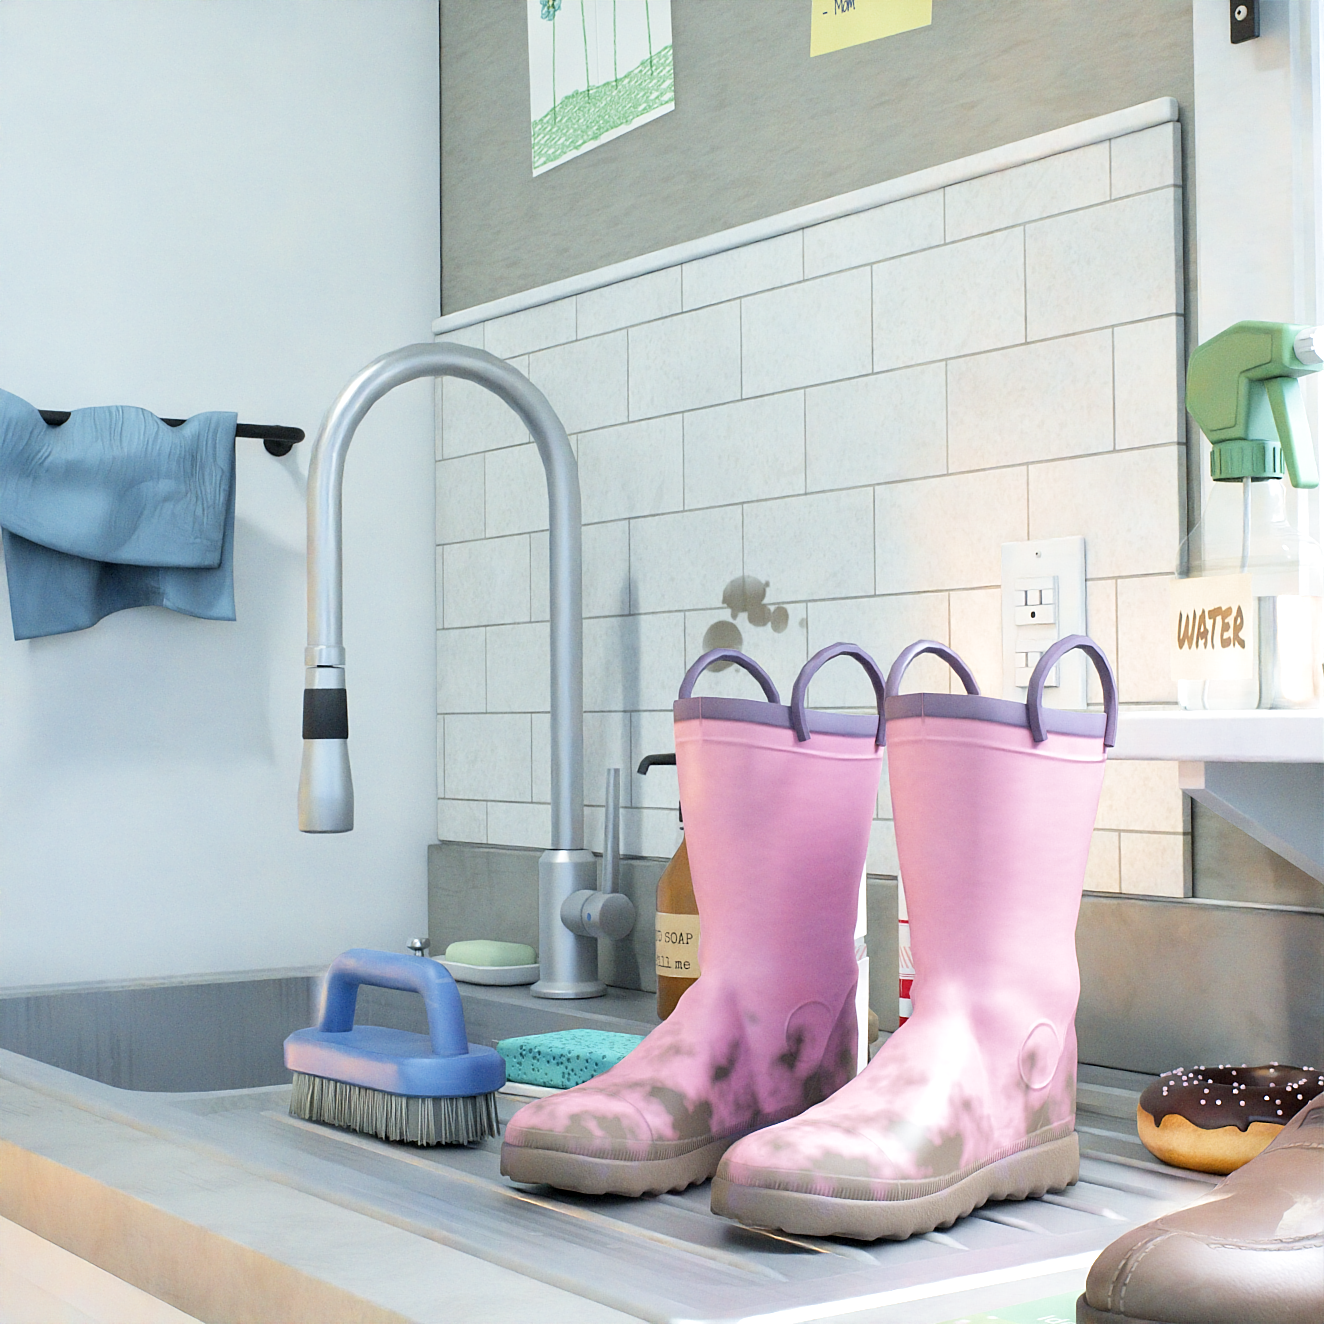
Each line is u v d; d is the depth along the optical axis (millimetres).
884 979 1545
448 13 2091
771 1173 928
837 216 1607
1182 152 1358
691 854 1121
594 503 1865
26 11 1886
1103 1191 1040
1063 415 1424
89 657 1903
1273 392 1162
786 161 1674
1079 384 1413
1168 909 1335
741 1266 898
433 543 2084
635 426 1816
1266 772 1164
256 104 1998
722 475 1720
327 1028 1257
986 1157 992
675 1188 1036
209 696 1961
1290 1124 814
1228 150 1306
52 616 1837
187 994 1868
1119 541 1384
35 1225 1131
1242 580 1155
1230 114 1305
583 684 1876
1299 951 1256
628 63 1840
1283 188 1279
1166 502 1353
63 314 1897
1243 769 1155
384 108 2067
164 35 1952
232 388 1979
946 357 1514
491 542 2000
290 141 2015
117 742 1915
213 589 1918
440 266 2099
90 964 1897
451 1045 1168
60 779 1887
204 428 1897
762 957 1096
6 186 1873
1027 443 1450
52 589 1840
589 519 1871
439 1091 1150
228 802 1968
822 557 1620
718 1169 956
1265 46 1289
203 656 1959
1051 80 1449
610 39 1862
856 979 1134
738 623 1702
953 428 1508
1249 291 1297
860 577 1586
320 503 1636
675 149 1791
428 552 2081
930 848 1016
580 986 1729
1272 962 1271
